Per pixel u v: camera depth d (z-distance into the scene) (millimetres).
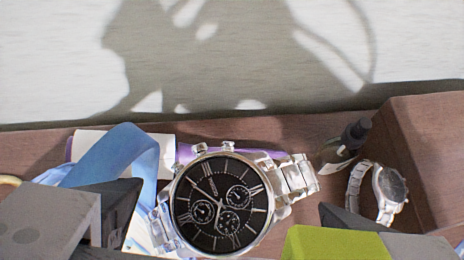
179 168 147
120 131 172
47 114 423
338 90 484
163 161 360
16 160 376
